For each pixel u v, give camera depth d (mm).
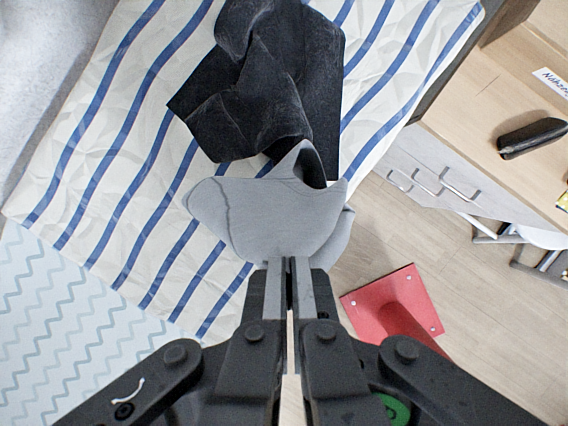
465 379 62
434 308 1374
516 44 477
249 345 71
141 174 408
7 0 310
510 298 1379
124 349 443
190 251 422
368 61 387
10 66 353
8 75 358
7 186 458
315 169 372
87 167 407
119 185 410
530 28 438
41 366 447
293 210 159
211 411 52
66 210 415
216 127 359
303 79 372
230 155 373
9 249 424
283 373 89
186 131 400
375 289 1363
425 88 407
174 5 377
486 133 554
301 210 161
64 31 386
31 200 409
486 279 1367
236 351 70
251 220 141
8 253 425
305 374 75
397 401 65
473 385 60
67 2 366
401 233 1341
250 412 51
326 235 150
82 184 410
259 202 162
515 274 1364
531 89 543
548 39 436
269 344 72
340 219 315
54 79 416
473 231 1338
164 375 64
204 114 355
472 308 1386
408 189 1149
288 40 373
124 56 387
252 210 150
